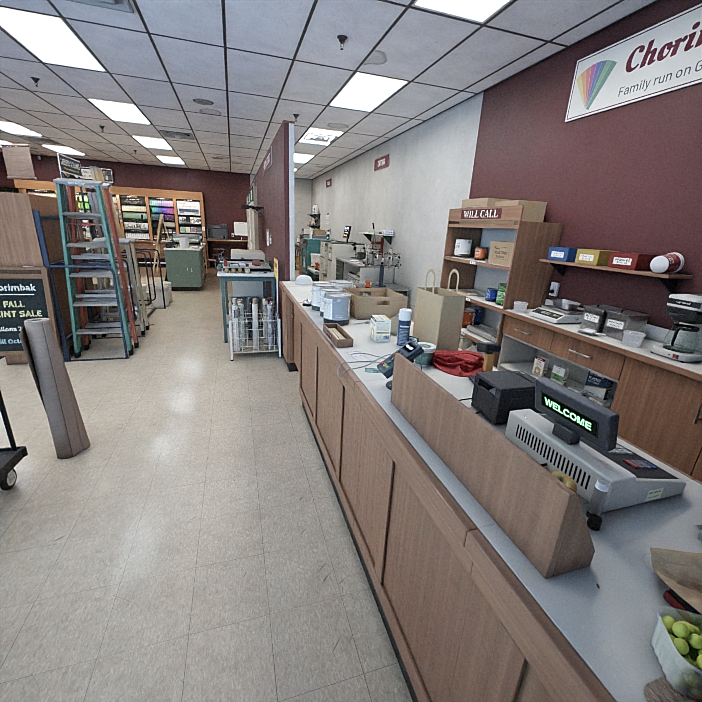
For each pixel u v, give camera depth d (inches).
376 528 57.84
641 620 24.17
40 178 409.62
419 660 45.09
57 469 89.85
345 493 74.88
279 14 106.88
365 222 304.00
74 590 61.33
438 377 62.53
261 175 249.32
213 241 480.47
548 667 22.89
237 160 370.28
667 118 91.57
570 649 22.25
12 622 56.11
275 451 101.37
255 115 209.83
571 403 36.48
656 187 94.73
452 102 172.06
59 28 121.99
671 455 79.45
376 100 175.17
